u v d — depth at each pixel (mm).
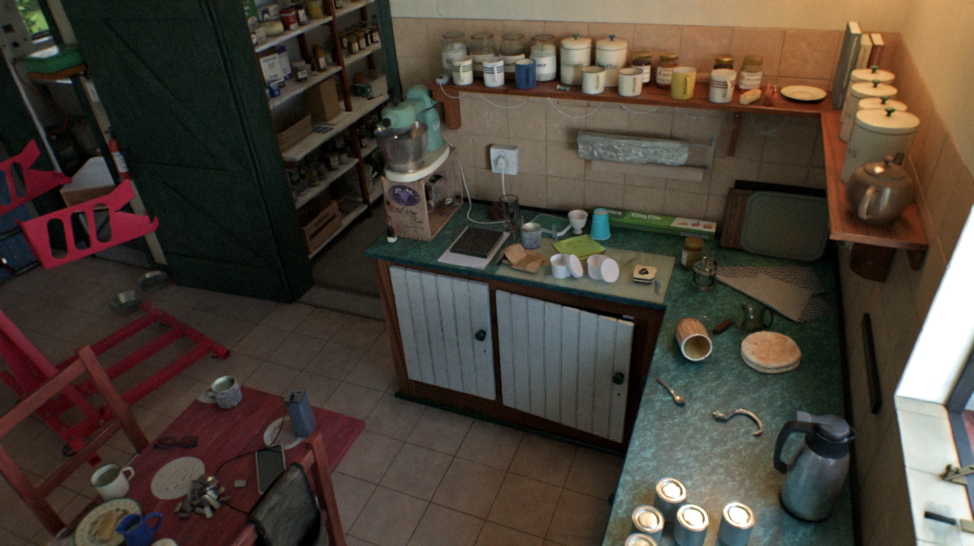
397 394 3244
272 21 3694
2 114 4179
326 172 4408
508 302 2586
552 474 2794
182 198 3724
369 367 3454
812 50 2154
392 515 2673
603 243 2665
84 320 3991
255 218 3649
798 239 2438
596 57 2345
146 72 3279
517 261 2541
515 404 2915
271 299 4007
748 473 1674
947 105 1423
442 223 2874
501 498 2708
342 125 4168
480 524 2611
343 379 3389
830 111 2038
